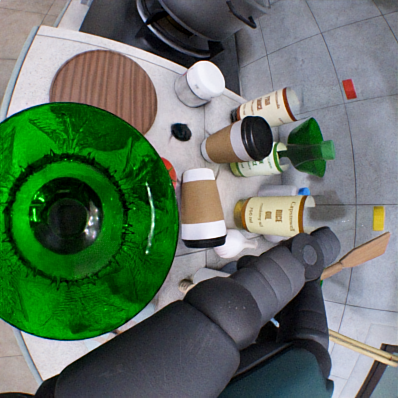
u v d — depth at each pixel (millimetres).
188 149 298
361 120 334
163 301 262
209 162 328
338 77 360
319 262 57
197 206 246
